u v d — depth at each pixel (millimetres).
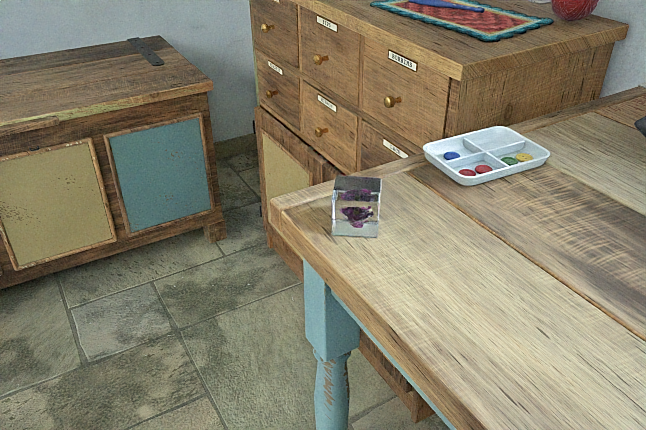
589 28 966
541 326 518
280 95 1444
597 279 570
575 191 703
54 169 1513
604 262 592
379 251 608
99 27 1908
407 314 531
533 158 762
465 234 632
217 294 1686
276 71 1421
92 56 1768
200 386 1415
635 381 468
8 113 1429
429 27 983
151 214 1720
